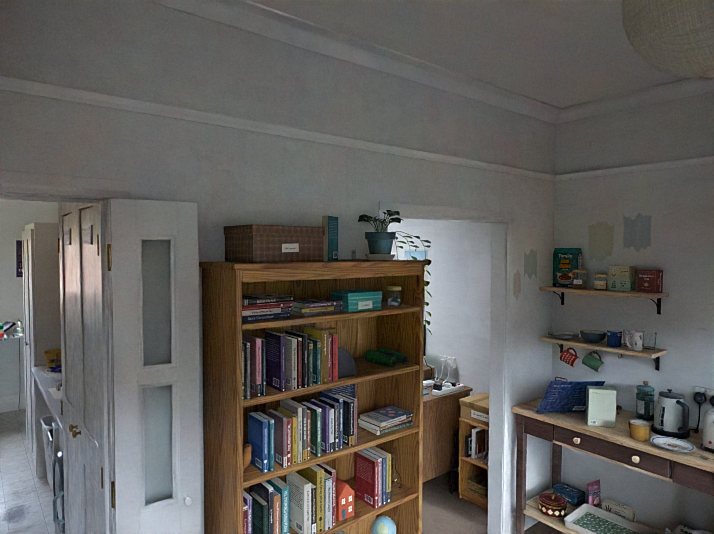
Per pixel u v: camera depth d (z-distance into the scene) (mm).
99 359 1769
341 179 2224
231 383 1618
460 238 4002
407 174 2480
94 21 1587
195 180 1809
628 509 2922
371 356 2128
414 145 2505
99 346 1764
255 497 1734
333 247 1983
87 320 1979
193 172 1803
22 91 1466
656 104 2845
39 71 1499
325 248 1934
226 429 1658
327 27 2055
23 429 4966
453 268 4066
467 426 3646
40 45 1499
